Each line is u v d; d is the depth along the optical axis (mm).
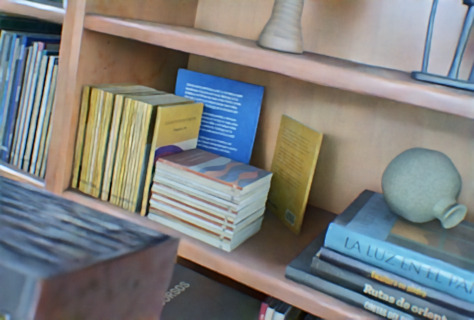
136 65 1053
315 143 911
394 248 697
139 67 1064
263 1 1128
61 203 359
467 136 966
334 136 1084
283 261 824
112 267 264
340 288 734
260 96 1047
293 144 980
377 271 707
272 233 928
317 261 749
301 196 938
